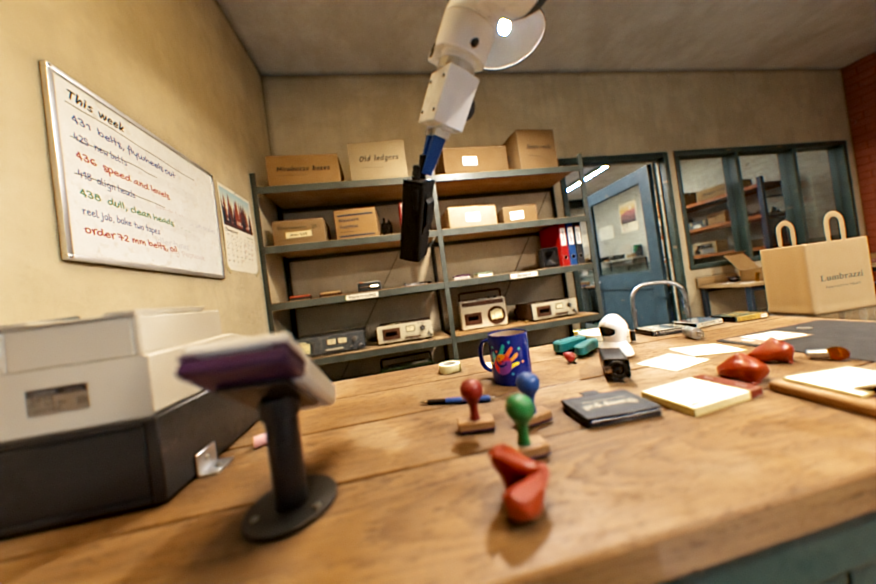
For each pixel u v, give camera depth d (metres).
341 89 2.166
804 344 0.570
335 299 1.731
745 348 0.601
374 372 2.135
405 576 0.208
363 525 0.261
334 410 0.560
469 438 0.388
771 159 3.565
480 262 2.290
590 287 6.218
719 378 0.443
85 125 0.743
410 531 0.247
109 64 0.849
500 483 0.292
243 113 1.706
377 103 2.204
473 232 1.878
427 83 2.271
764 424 0.331
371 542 0.241
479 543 0.227
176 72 1.147
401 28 1.860
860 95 2.859
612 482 0.273
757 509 0.227
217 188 1.326
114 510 0.321
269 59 1.957
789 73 2.845
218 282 1.241
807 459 0.269
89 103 0.762
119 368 0.333
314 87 2.136
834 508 0.239
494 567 0.206
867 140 2.854
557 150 2.426
